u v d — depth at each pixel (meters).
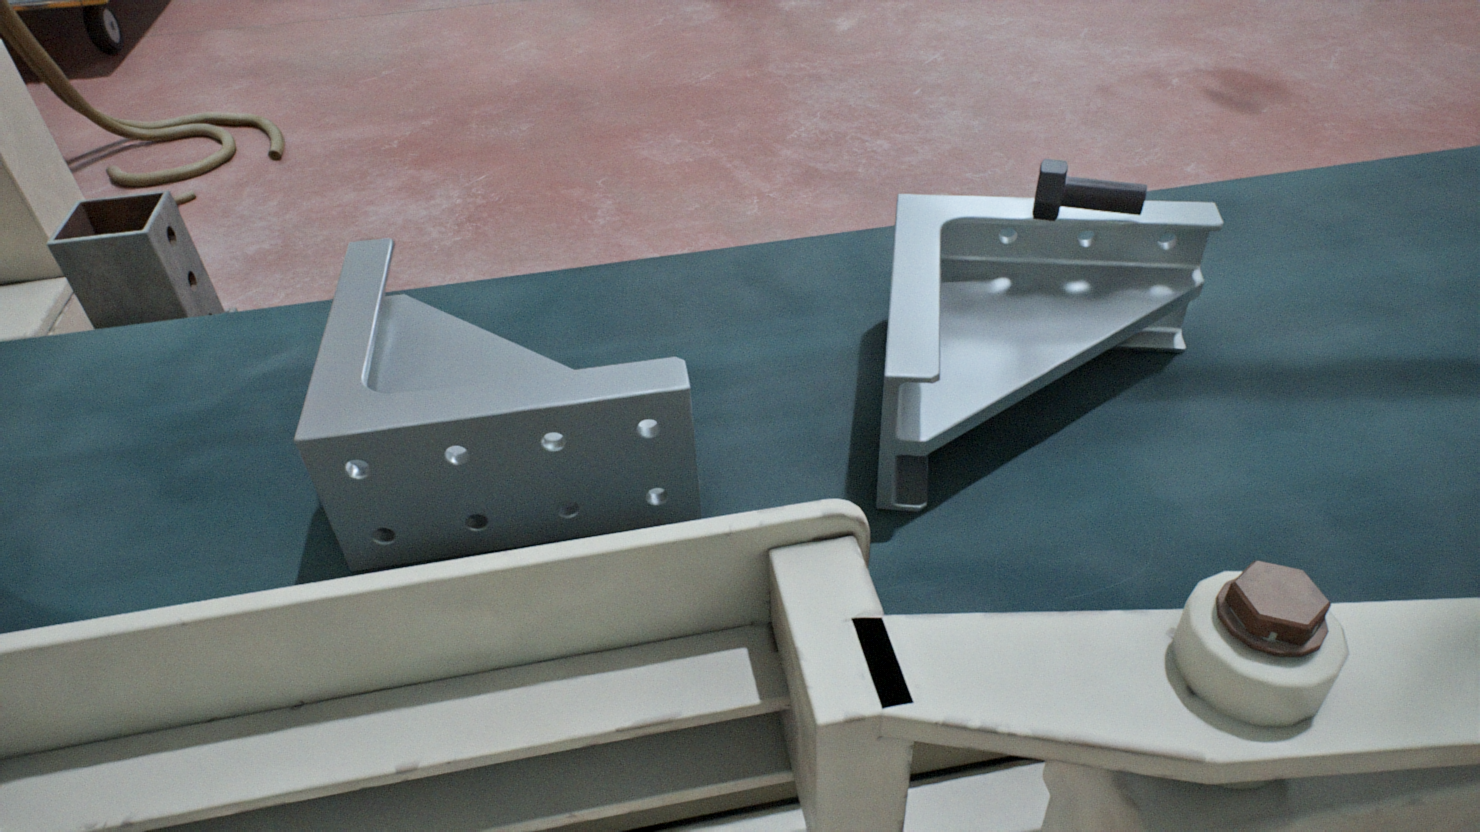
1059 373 0.473
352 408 0.411
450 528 0.440
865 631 0.254
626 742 0.312
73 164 1.579
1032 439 0.495
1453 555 0.427
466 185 1.467
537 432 0.414
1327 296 0.577
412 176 1.498
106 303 0.664
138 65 1.909
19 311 1.082
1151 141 1.473
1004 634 0.252
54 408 0.551
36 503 0.492
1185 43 1.758
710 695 0.279
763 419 0.516
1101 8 1.915
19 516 0.486
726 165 1.479
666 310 0.598
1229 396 0.513
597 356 0.565
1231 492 0.461
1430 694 0.234
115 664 0.261
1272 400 0.509
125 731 0.278
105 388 0.563
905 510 0.460
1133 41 1.777
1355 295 0.576
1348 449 0.479
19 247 1.106
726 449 0.499
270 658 0.270
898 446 0.436
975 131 1.528
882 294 0.601
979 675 0.243
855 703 0.238
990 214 0.510
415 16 2.067
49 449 0.524
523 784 0.303
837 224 1.330
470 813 0.297
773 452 0.496
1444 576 0.418
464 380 0.479
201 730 0.279
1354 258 0.606
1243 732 0.228
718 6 2.033
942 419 0.441
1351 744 0.225
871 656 0.248
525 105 1.686
